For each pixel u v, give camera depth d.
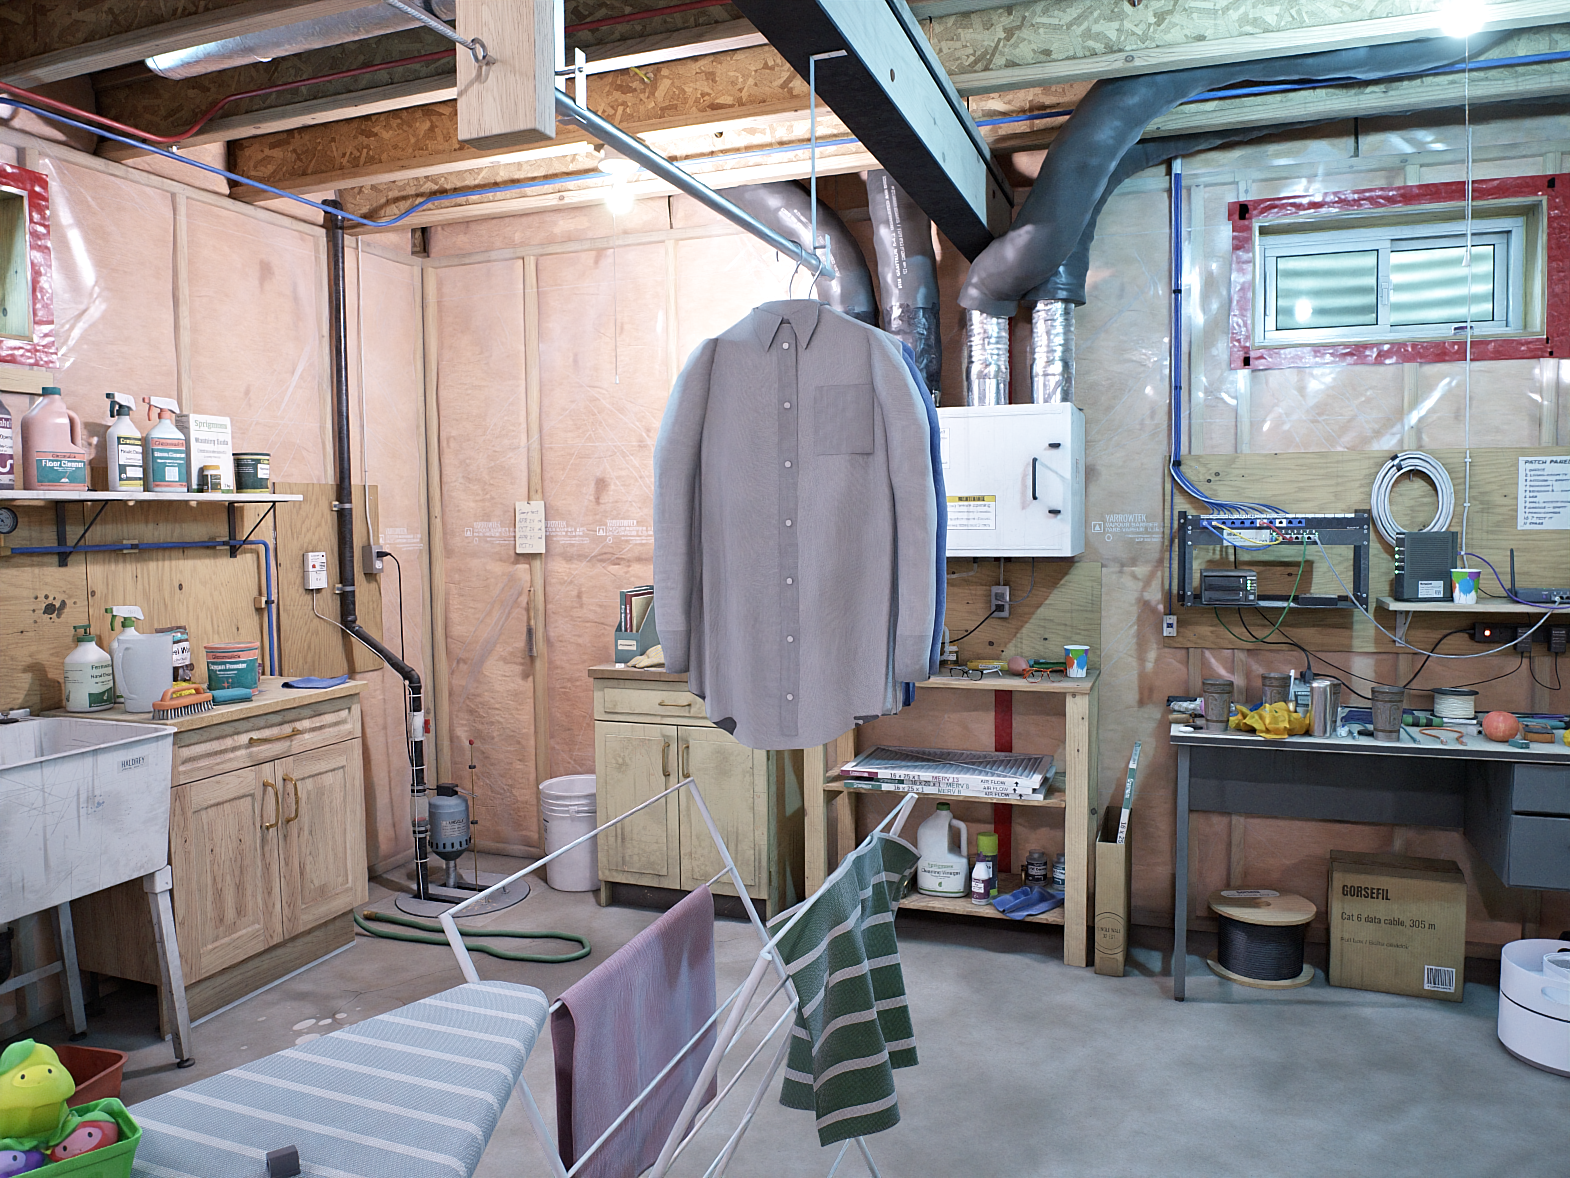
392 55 2.757
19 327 2.917
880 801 3.914
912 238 3.420
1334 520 3.056
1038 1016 2.974
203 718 2.873
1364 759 3.292
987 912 3.384
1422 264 3.782
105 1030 2.918
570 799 3.991
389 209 3.960
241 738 3.028
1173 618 3.482
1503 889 3.261
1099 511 3.594
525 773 4.418
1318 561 3.353
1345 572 3.329
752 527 1.836
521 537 4.321
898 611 1.811
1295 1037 2.817
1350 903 3.085
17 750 2.753
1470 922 3.303
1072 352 3.336
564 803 3.991
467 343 4.402
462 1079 0.942
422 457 4.456
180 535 3.363
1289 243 3.495
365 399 4.154
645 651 3.924
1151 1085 2.597
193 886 2.874
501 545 4.401
